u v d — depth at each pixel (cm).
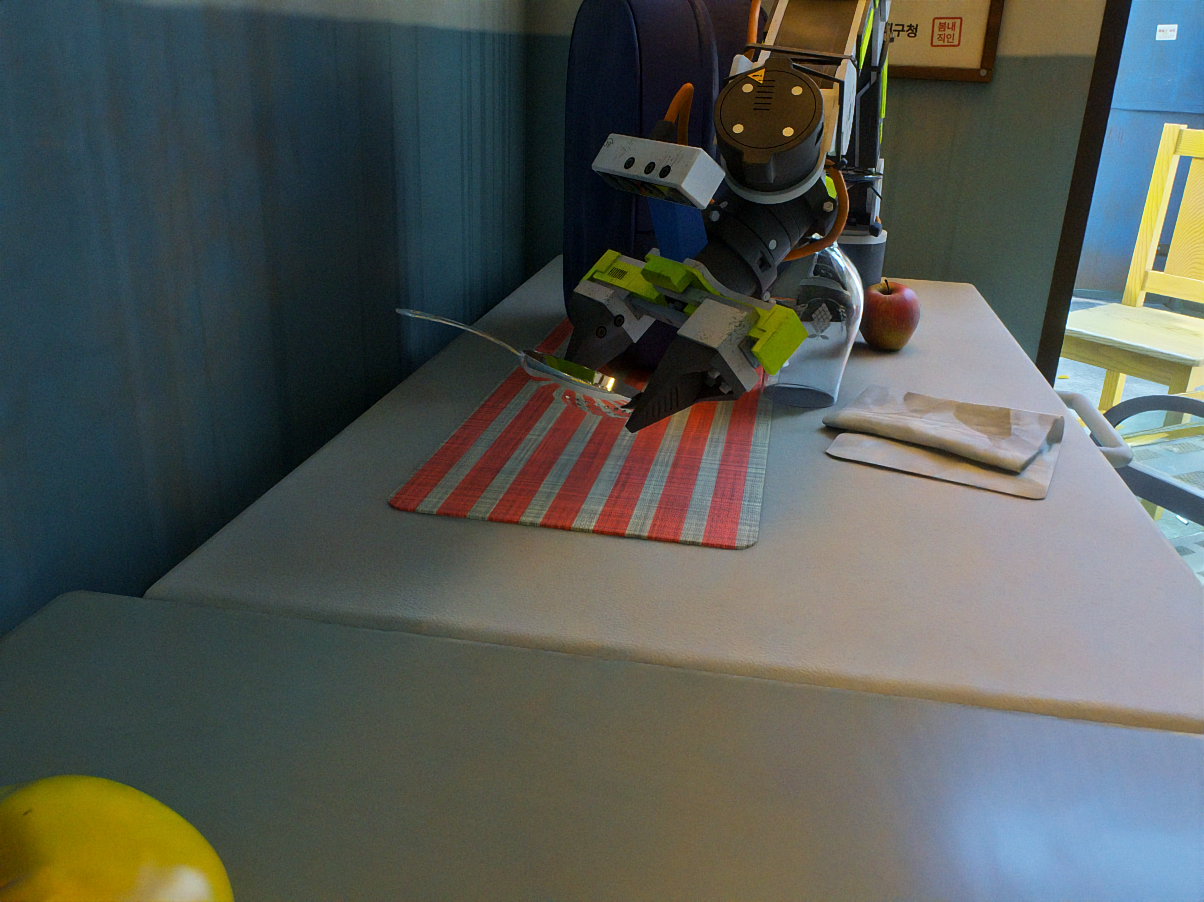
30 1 48.0
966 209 133.7
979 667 46.6
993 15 124.0
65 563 54.5
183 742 35.0
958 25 125.6
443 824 31.8
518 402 78.3
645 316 67.6
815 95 57.1
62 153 51.2
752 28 68.1
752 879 30.2
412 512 59.7
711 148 77.5
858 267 109.2
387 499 61.3
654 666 40.7
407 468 65.8
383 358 96.8
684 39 75.9
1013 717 38.2
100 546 57.4
